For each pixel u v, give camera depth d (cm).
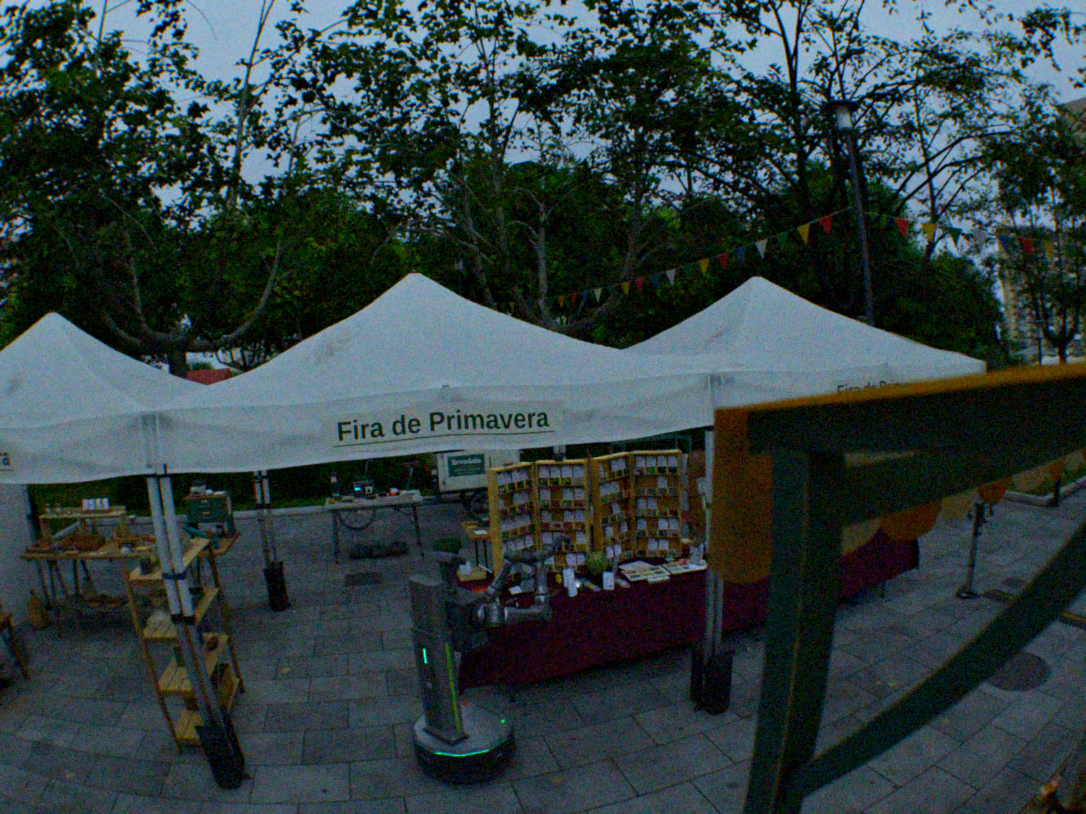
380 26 672.6
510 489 418.6
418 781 291.1
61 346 319.5
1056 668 276.9
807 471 56.9
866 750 47.7
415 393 291.0
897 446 45.7
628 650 394.5
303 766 295.7
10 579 402.8
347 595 596.2
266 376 305.0
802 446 58.6
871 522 80.4
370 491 747.6
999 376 37.7
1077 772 81.5
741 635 457.7
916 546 473.8
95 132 554.8
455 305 406.0
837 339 434.6
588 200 2780.2
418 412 291.2
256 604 559.8
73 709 297.6
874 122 906.4
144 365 428.7
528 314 1243.9
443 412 294.8
